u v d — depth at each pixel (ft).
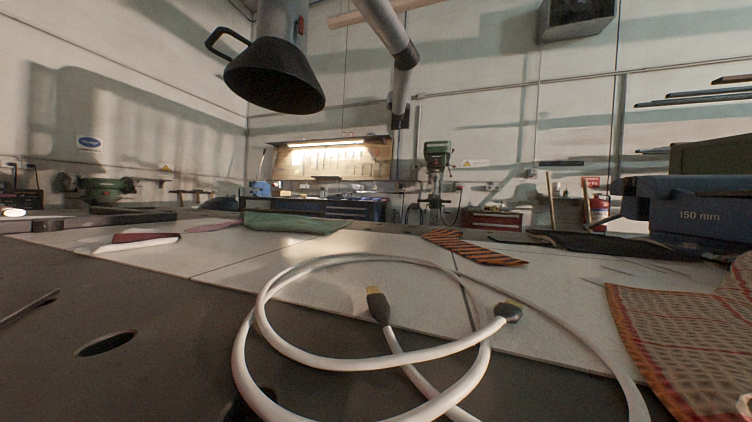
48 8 5.337
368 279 0.604
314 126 9.677
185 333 0.359
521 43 7.091
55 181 5.311
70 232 1.106
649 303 0.490
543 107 6.880
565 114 6.692
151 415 0.227
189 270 0.629
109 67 6.365
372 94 8.782
